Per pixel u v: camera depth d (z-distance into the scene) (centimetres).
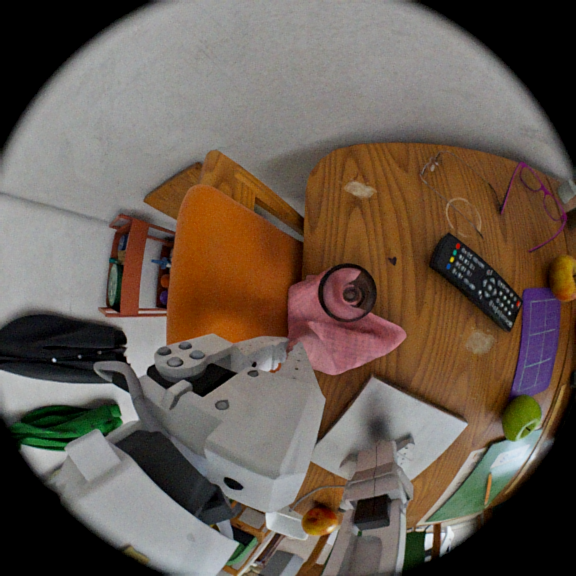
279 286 24.3
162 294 89.4
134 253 56.1
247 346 10.1
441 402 16.0
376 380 19.0
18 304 19.9
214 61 11.5
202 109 20.3
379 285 21.8
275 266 23.6
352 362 21.2
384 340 19.5
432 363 17.6
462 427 12.3
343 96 17.7
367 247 22.8
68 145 14.0
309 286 24.0
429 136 20.0
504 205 12.3
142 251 59.3
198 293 13.1
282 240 25.3
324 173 26.1
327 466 19.4
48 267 35.6
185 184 40.1
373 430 18.0
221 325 15.9
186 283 12.4
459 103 10.1
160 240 87.7
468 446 11.5
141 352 82.2
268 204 22.4
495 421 10.3
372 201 22.8
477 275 14.4
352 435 19.0
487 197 14.6
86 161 22.2
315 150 31.7
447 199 17.9
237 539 44.8
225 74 14.1
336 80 15.0
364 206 23.2
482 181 14.8
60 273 41.7
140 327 83.2
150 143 25.5
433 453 13.2
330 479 20.2
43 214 29.0
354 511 7.1
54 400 27.8
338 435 19.8
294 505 21.1
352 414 19.5
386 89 14.2
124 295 52.8
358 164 23.9
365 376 21.2
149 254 88.4
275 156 34.5
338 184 25.1
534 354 8.6
